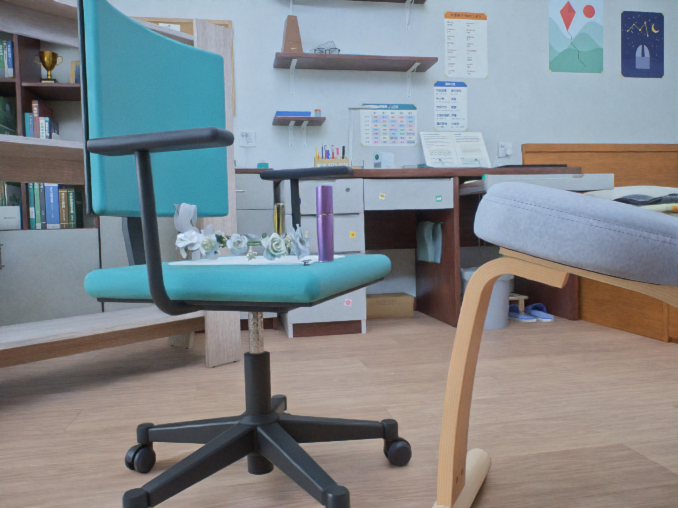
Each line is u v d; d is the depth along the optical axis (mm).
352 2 3059
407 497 997
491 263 811
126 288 875
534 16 3256
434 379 1756
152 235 796
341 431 1087
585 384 1659
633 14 3371
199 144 744
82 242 2542
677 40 3435
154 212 798
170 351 2270
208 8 2923
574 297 2707
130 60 1017
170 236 2573
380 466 1129
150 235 795
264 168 2633
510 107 3254
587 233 581
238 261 996
